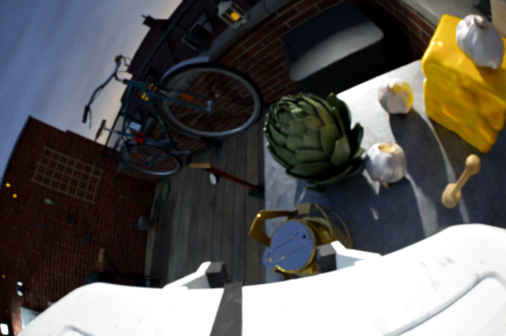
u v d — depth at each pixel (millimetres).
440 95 130
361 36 569
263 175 1609
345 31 631
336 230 182
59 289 1627
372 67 634
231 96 1605
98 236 2404
